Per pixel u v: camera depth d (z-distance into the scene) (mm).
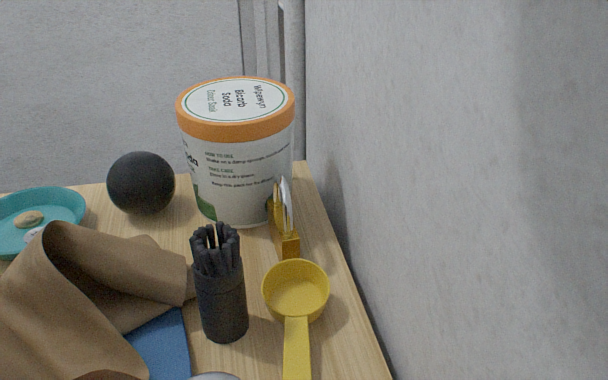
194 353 348
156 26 1390
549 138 163
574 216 156
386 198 335
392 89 300
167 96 1508
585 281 154
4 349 296
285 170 449
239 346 352
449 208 242
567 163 156
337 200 482
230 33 1432
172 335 352
